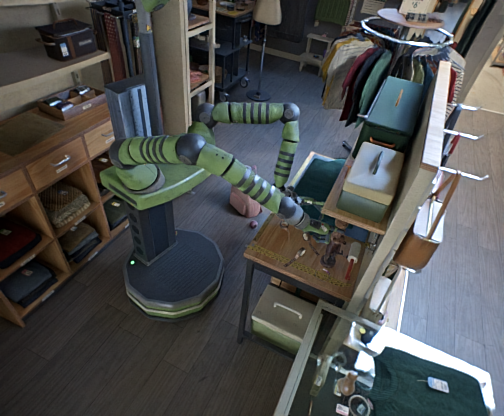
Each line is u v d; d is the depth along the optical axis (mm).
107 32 1955
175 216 2859
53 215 2000
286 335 1912
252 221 2814
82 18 2155
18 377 1861
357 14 5146
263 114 1587
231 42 4384
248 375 1976
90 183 2161
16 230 1893
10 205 1677
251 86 4972
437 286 2605
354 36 3029
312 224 1221
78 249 2251
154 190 1474
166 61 2360
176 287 2053
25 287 2035
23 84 1613
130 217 1942
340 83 3122
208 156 1074
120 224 2582
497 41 4703
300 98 4847
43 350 1965
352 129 4325
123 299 2248
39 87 2035
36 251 1926
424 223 1173
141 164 1287
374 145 1309
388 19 2730
